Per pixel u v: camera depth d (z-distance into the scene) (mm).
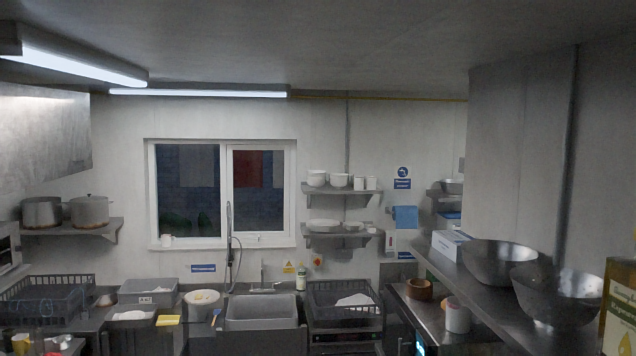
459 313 1329
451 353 1284
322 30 1141
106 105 3322
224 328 3594
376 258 3755
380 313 3171
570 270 1206
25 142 1891
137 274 3520
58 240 3408
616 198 1120
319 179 3353
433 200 3735
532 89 1482
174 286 3311
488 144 1781
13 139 1799
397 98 3554
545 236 1412
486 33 1136
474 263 1367
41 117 2028
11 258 2550
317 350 3115
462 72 2069
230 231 3487
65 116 2276
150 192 3565
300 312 3734
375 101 3575
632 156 1070
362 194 3665
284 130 3515
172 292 3263
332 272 3723
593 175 1202
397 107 3605
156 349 3621
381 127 3610
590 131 1213
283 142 3646
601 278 1170
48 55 1214
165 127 3397
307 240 3651
